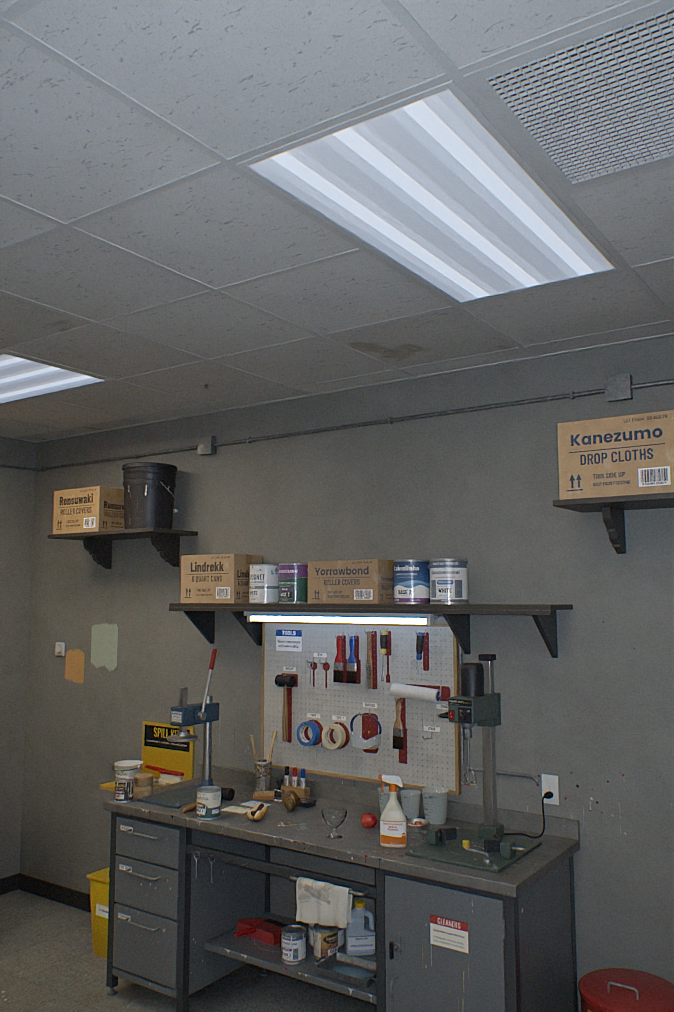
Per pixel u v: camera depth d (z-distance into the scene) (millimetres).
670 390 3329
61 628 5325
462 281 2778
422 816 3714
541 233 2410
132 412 4750
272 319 3159
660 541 3297
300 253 2552
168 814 3758
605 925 3280
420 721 3792
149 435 5027
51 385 4137
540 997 2994
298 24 1530
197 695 4612
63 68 1656
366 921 3883
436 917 3006
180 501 4826
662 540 3293
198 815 3680
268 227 2372
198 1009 3770
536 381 3655
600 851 3317
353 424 4159
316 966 3448
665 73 1670
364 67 1655
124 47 1593
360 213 2283
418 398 3986
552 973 3099
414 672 3832
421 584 3685
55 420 4961
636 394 3404
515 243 2479
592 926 3307
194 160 2007
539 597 3556
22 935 4596
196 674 4631
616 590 3376
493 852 3151
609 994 2916
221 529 4625
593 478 3144
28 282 2782
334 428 4223
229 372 3903
